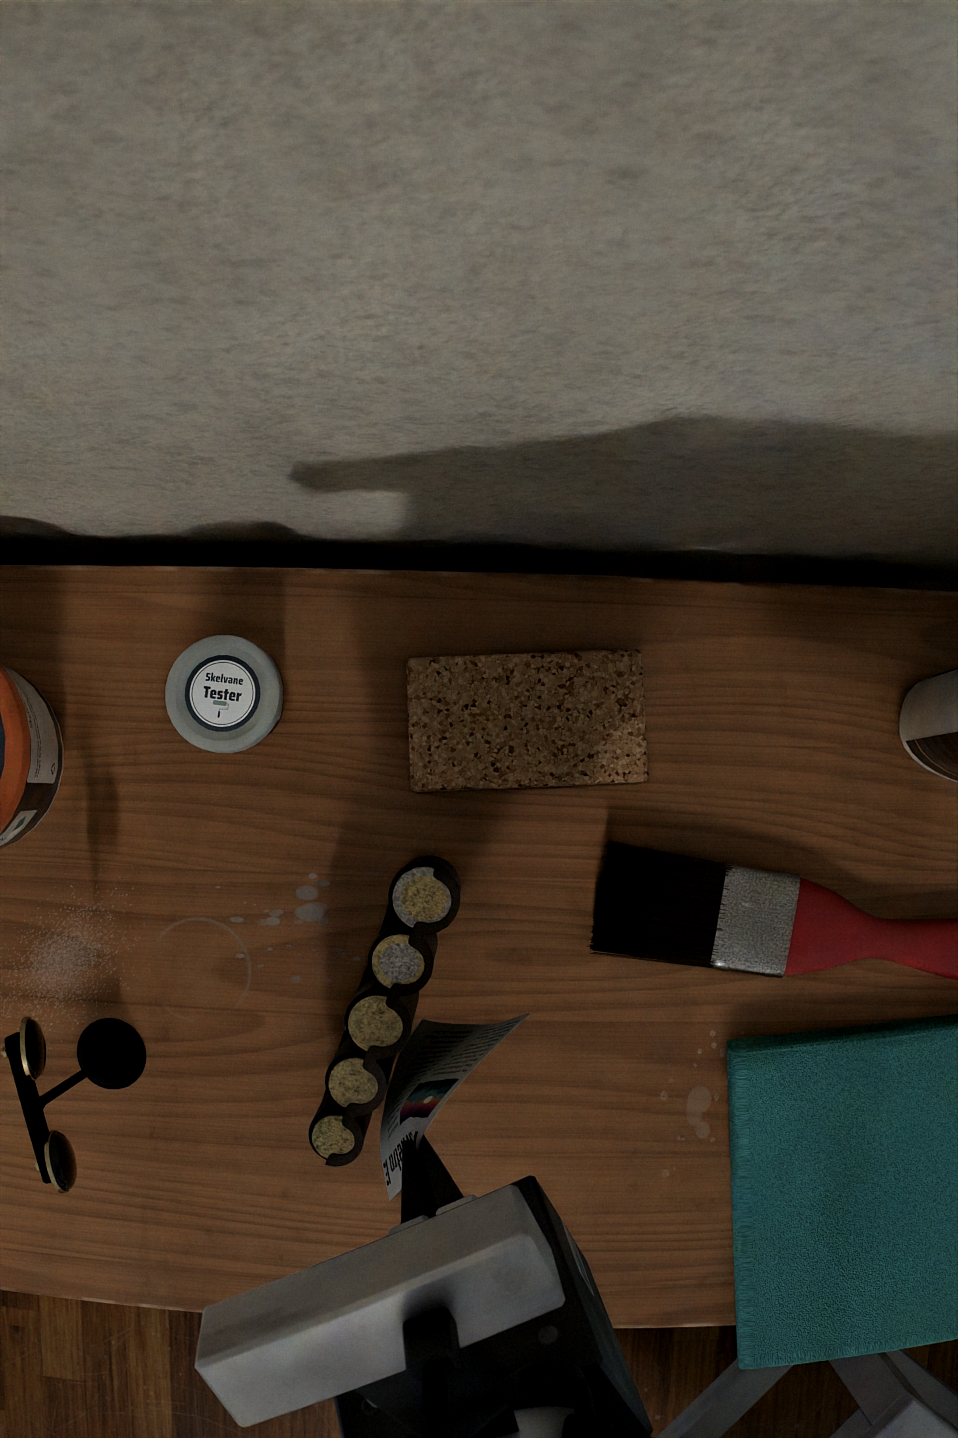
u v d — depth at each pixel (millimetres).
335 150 235
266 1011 562
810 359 340
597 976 564
